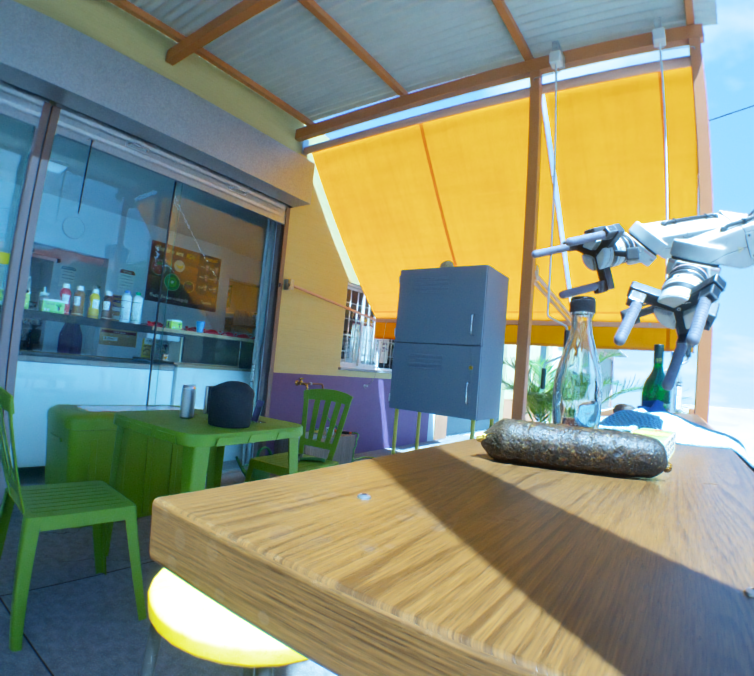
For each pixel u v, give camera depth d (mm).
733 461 526
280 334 4262
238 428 1965
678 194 3015
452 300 2721
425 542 210
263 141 3617
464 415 2601
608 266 919
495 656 124
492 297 2699
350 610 153
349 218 4640
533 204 2893
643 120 2875
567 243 843
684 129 2768
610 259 904
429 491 302
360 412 5350
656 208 3153
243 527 206
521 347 2846
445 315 2738
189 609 544
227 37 3166
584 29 2710
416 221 4262
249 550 186
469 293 2662
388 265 4765
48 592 1625
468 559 193
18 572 1277
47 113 2504
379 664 144
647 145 2948
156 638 596
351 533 213
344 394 2855
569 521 257
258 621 179
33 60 2203
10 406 1285
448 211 4034
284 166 3818
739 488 366
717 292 597
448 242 4227
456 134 3605
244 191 3744
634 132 2946
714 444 680
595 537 231
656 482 381
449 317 2721
